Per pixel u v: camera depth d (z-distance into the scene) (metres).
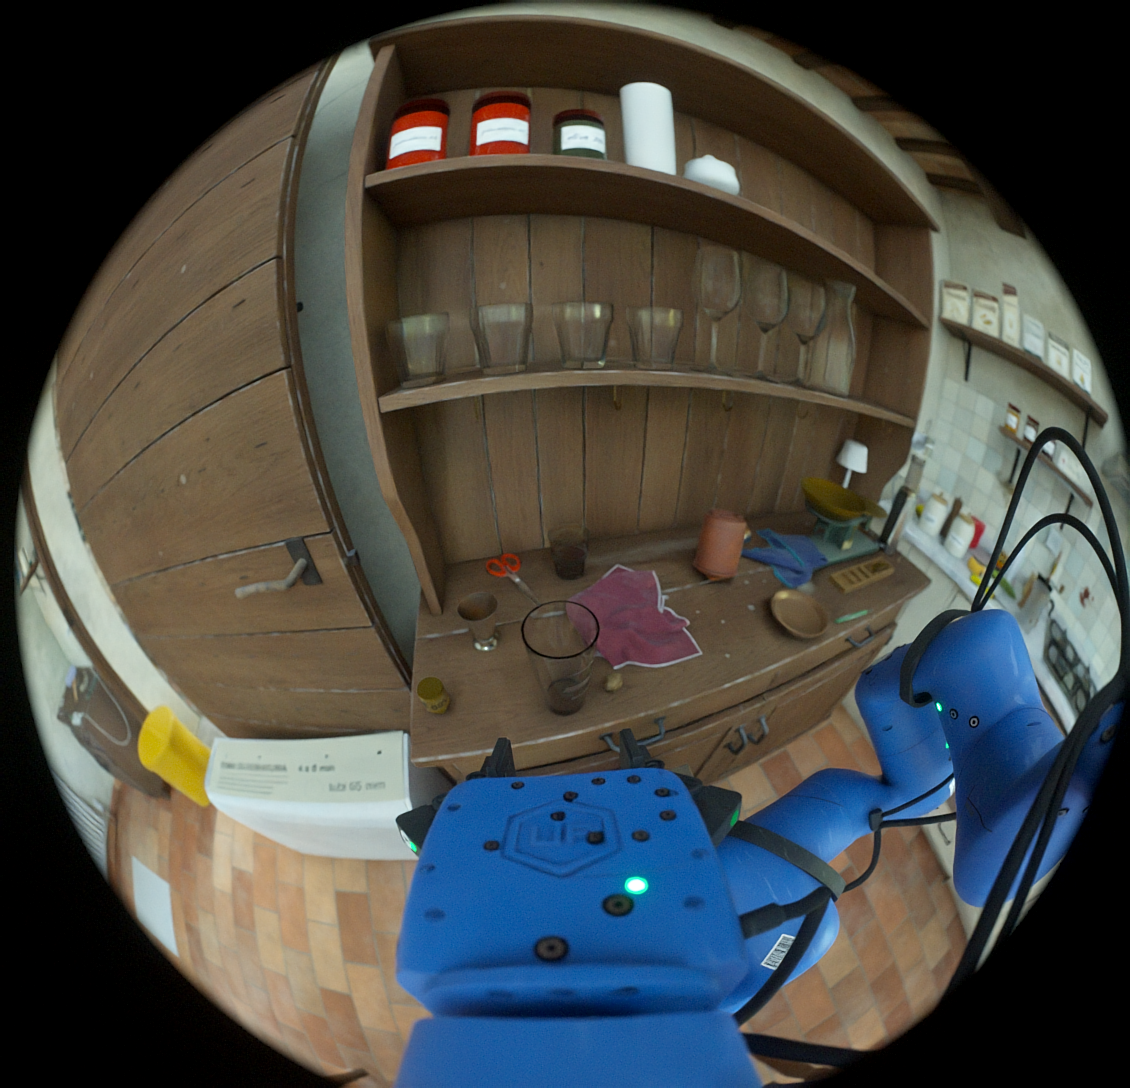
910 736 0.171
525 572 0.707
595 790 0.117
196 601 0.388
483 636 0.528
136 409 0.165
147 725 0.565
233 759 0.513
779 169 0.316
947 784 0.132
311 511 0.365
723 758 0.841
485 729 0.433
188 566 0.346
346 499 0.593
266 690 0.556
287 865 0.670
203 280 0.129
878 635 0.763
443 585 0.666
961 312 0.457
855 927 0.466
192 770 0.681
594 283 0.476
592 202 0.329
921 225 0.231
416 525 0.505
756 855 0.174
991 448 0.649
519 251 0.413
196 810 0.639
